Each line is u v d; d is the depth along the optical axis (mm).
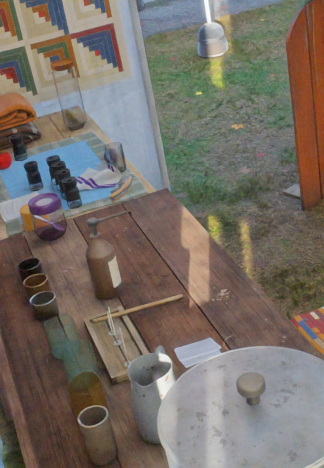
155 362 1546
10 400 1470
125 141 3958
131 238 2290
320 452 854
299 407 912
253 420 903
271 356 1009
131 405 1646
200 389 974
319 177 4001
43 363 1829
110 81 3720
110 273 1988
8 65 3533
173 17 8065
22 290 2138
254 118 5191
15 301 2094
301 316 3203
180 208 2404
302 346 1718
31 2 3454
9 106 3279
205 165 4681
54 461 1540
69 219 2471
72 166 3029
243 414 914
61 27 3546
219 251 2137
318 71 3763
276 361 997
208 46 6536
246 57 6409
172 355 1770
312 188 3974
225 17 7653
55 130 3429
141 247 2232
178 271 2083
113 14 3597
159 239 2255
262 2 7966
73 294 2074
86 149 3161
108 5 3572
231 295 1940
